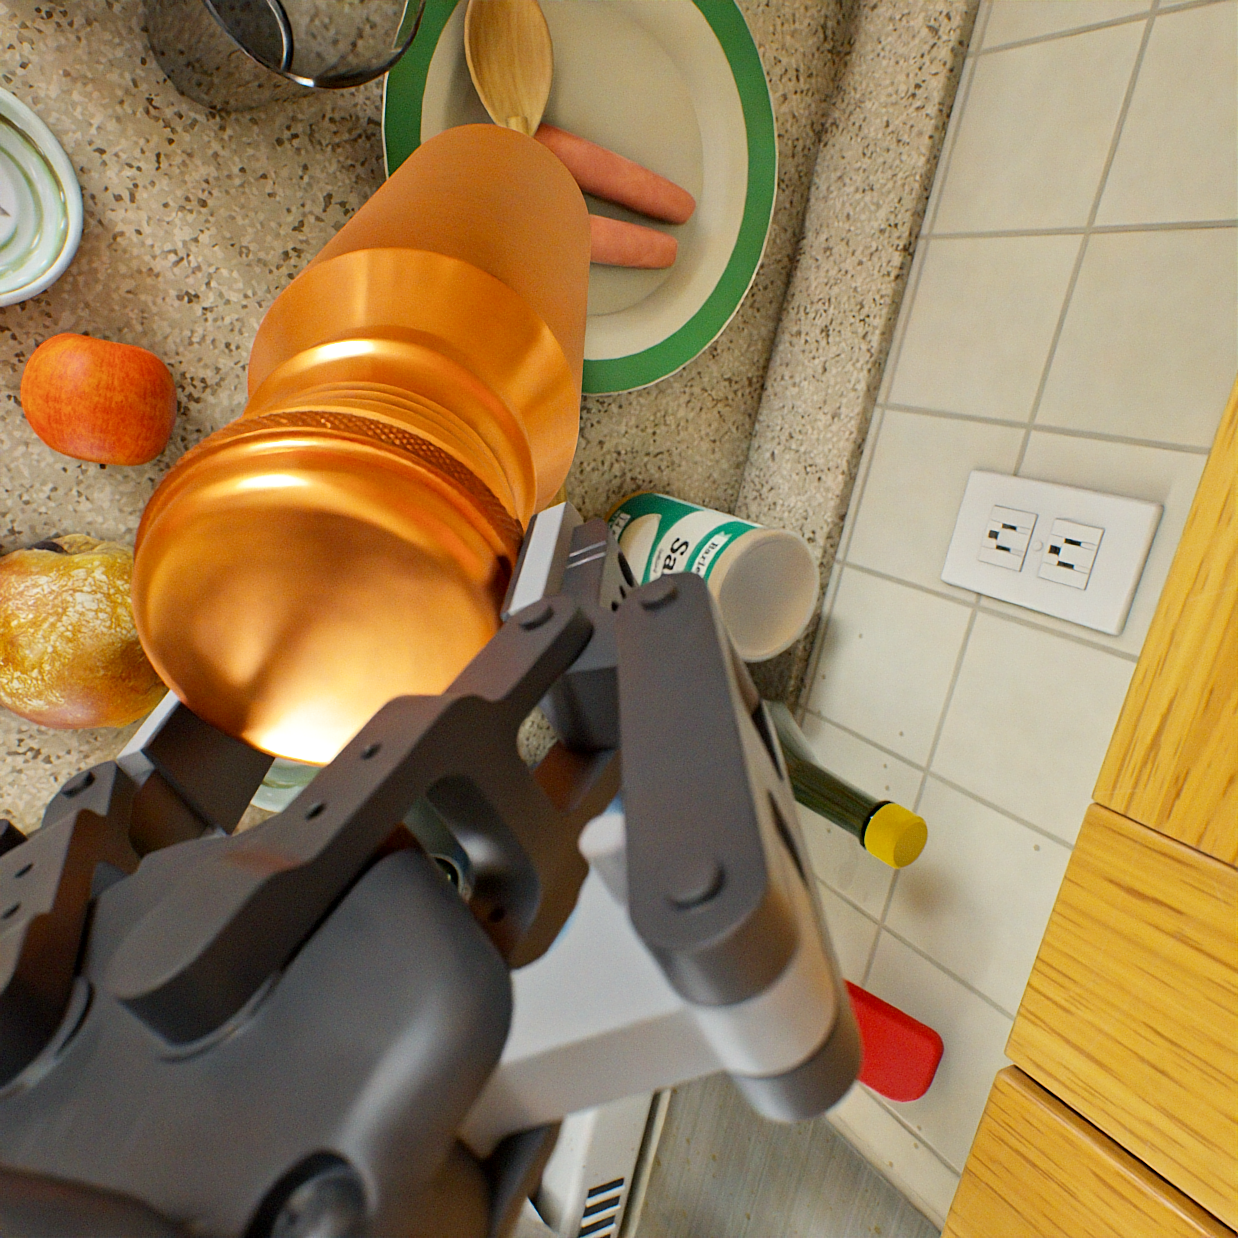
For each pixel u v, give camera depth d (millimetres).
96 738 514
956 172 577
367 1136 69
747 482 703
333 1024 79
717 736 87
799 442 660
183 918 87
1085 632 500
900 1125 584
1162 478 471
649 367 612
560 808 121
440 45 487
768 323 679
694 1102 739
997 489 540
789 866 83
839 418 631
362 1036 77
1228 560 158
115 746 520
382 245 196
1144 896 167
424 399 167
